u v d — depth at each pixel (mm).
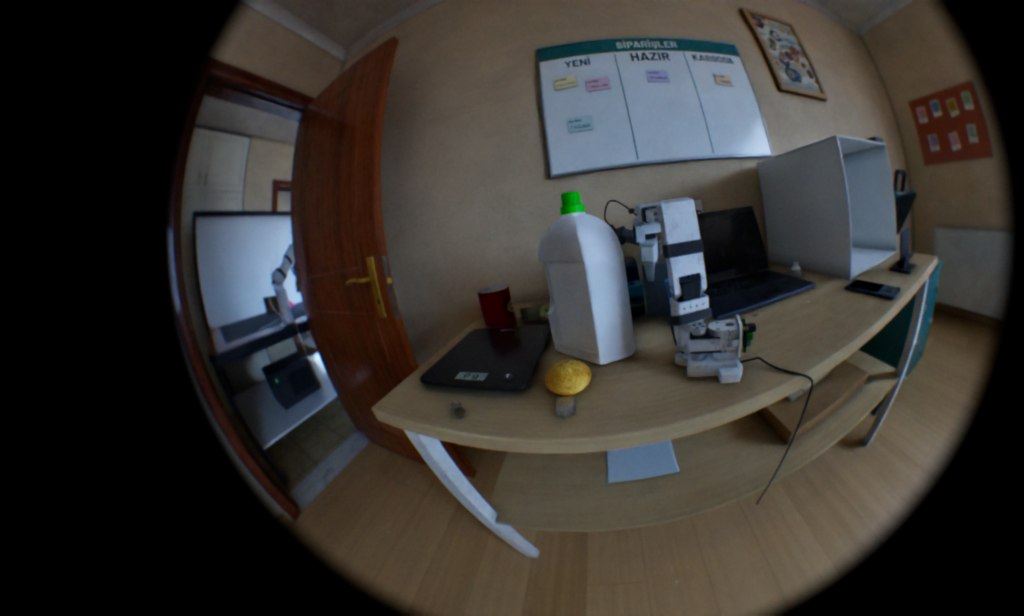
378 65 587
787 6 756
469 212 846
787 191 633
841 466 281
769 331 349
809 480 329
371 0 523
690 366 299
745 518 322
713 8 782
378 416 224
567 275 401
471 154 835
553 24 802
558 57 800
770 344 311
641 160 819
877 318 214
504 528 292
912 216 800
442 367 365
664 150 816
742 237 691
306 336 1984
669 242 332
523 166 836
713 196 834
